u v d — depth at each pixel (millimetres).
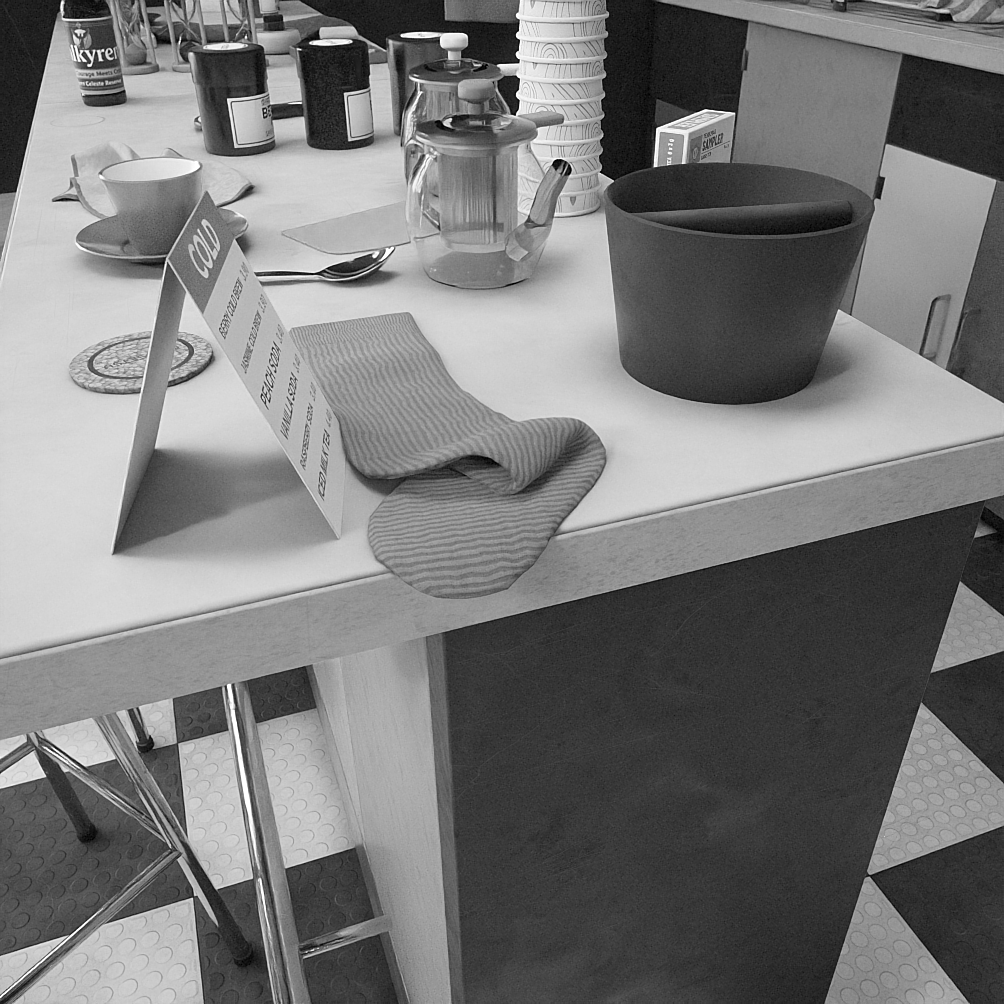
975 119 1808
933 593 599
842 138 2160
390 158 1072
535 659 505
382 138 1154
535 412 561
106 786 1181
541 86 826
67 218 891
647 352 572
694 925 712
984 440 537
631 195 606
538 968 667
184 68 1554
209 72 1035
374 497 486
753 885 711
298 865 1367
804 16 2167
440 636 479
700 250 509
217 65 1030
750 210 563
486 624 480
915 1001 1196
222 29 1970
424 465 466
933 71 1879
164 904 1317
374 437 524
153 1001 1203
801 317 536
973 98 1802
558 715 535
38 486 497
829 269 522
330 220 873
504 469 488
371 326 658
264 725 1594
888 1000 1197
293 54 1662
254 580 429
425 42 1089
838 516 521
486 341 648
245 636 425
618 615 510
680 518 480
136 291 732
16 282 750
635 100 2929
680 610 525
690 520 483
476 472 483
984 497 557
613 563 480
